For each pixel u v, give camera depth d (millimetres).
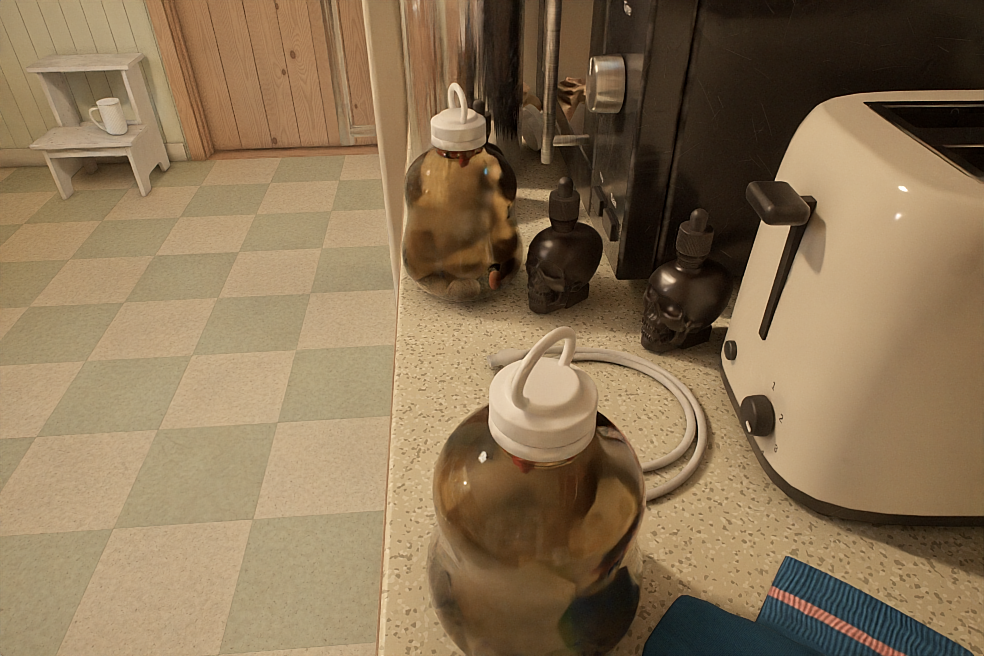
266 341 1986
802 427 343
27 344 1982
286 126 3149
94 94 2917
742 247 521
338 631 1255
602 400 441
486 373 465
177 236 2519
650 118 453
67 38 2774
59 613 1288
